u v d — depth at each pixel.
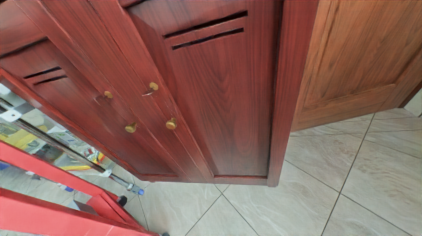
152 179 0.771
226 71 0.271
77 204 0.554
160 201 0.780
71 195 0.971
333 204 0.584
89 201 0.653
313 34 0.515
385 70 0.662
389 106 0.831
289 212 0.600
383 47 0.583
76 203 0.556
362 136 0.775
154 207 0.763
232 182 0.654
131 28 0.235
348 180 0.635
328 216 0.560
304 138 0.856
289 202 0.628
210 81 0.291
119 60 0.281
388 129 0.768
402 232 0.482
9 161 0.438
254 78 0.274
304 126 0.873
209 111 0.353
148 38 0.252
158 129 0.431
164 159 0.572
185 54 0.258
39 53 0.303
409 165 0.621
